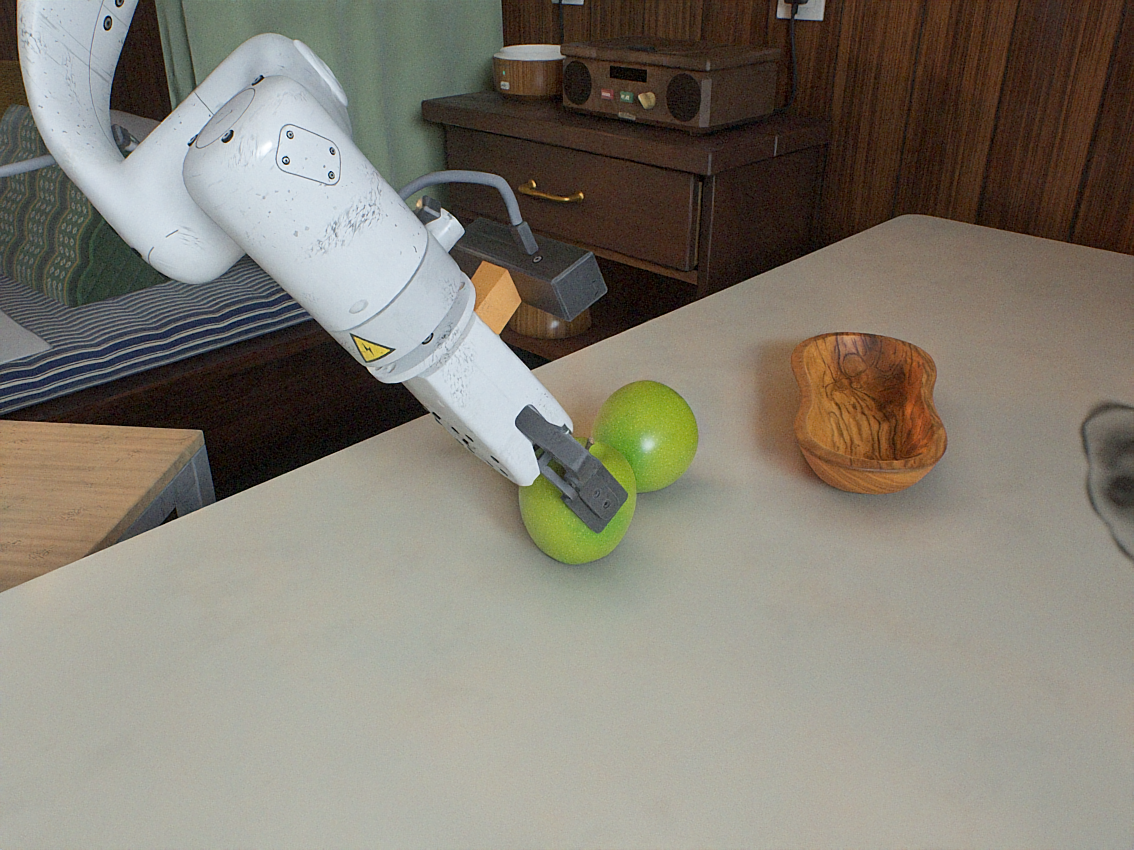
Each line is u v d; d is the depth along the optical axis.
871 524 0.679
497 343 0.509
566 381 0.894
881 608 0.595
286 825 0.453
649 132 1.432
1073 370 0.911
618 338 0.987
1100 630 0.575
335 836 0.447
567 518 0.596
